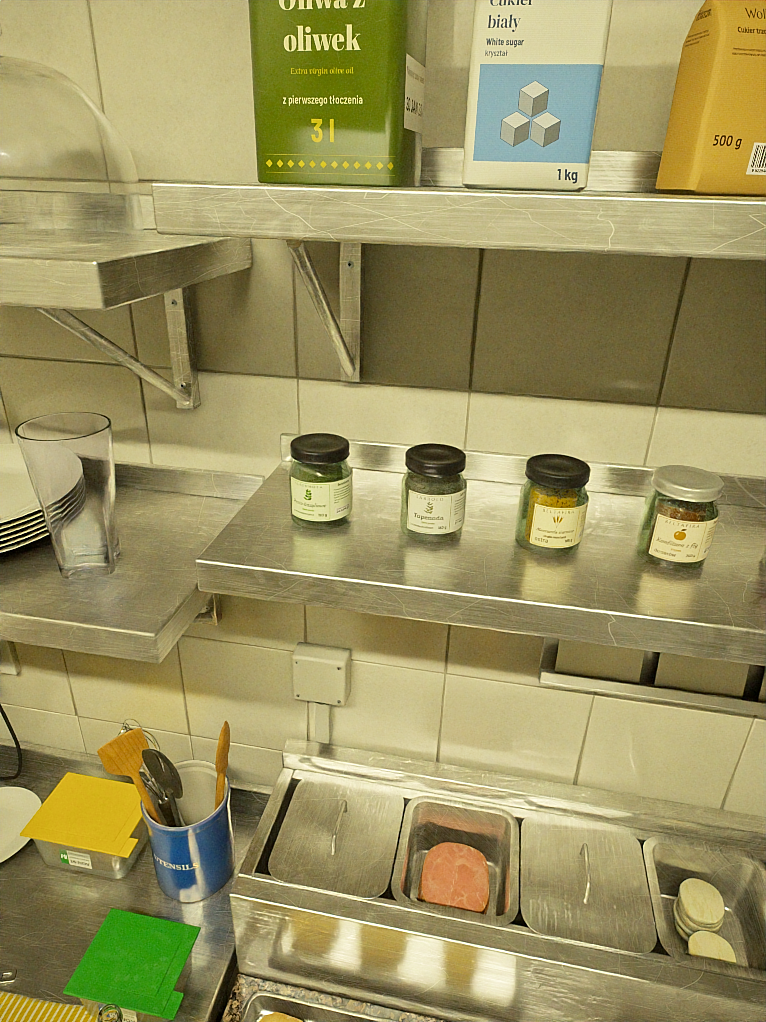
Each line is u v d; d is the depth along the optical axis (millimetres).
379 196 449
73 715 1130
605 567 618
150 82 678
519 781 977
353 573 598
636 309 685
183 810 1046
